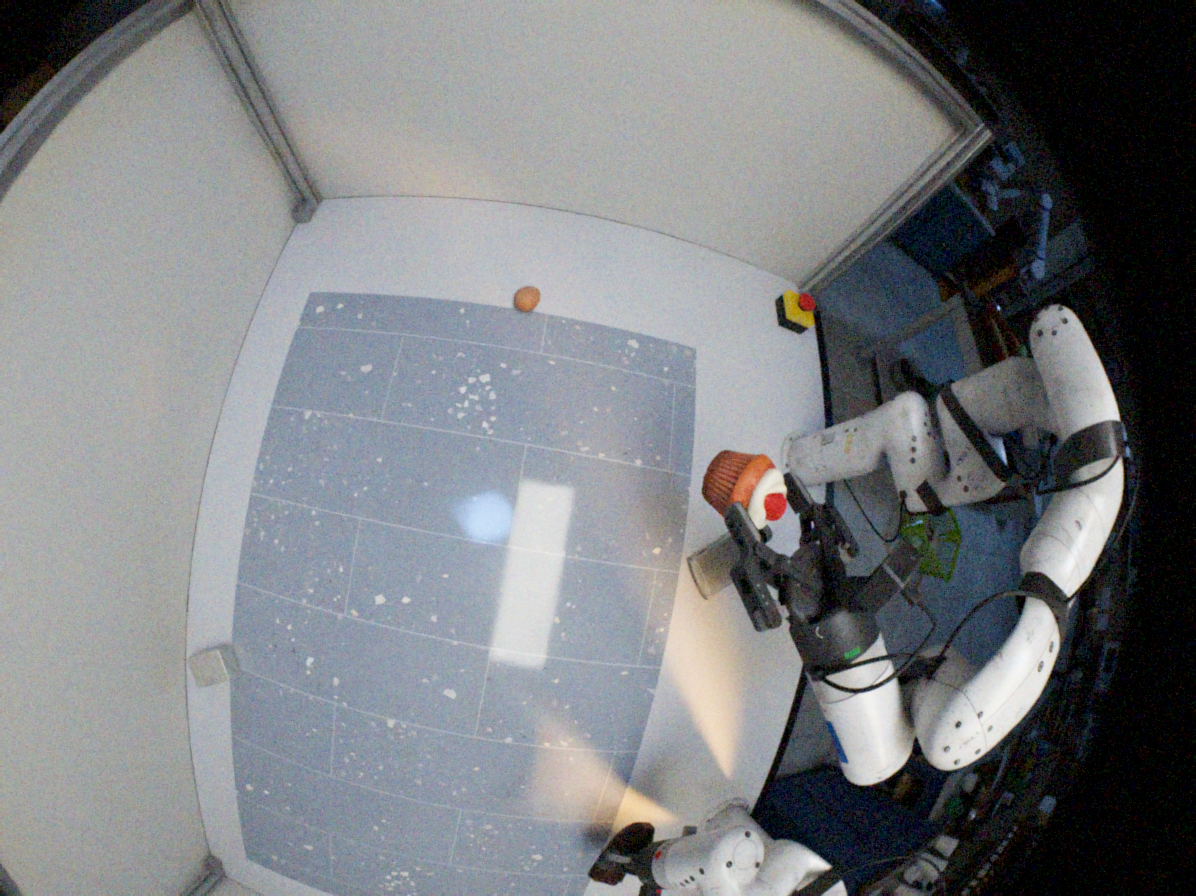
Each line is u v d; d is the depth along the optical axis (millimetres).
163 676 497
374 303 656
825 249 537
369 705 564
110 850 214
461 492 611
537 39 313
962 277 1403
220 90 303
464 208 689
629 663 574
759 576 251
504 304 656
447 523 604
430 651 578
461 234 679
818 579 238
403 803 538
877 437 388
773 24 163
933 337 1474
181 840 415
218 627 579
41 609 247
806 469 565
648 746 555
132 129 204
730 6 167
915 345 1454
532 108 450
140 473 449
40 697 210
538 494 610
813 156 353
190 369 524
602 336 646
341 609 586
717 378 640
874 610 175
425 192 684
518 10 263
